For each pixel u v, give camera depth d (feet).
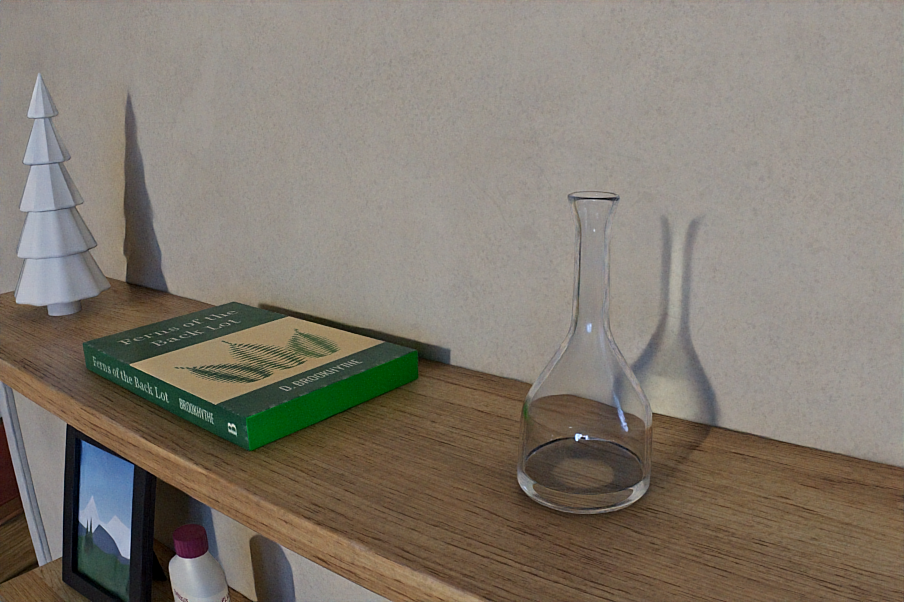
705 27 1.322
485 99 1.649
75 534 2.744
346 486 1.285
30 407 3.794
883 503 1.143
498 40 1.595
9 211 3.419
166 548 3.072
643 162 1.461
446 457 1.387
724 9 1.292
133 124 2.538
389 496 1.251
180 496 2.909
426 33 1.704
